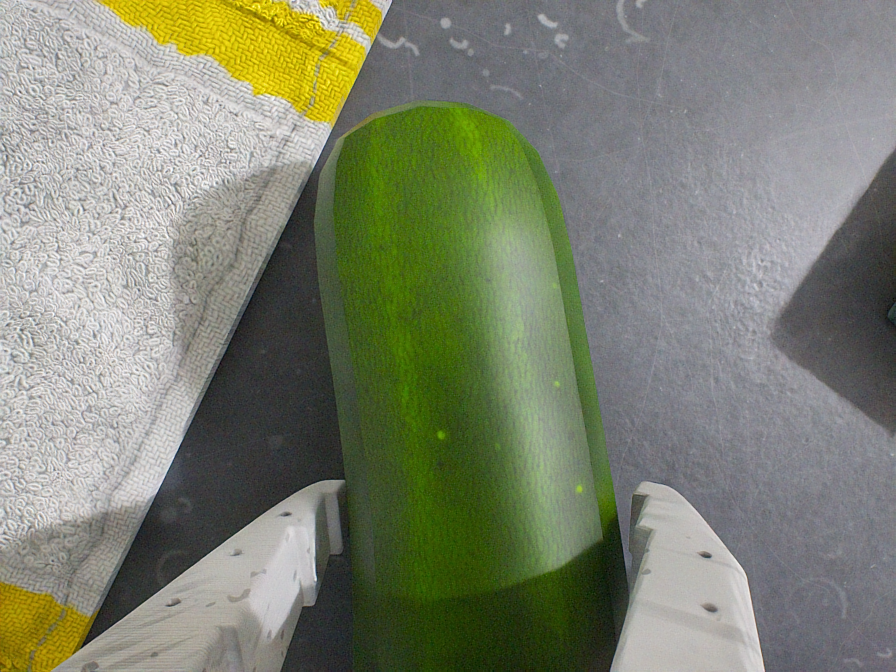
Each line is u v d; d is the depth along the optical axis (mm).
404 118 75
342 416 83
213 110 104
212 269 105
